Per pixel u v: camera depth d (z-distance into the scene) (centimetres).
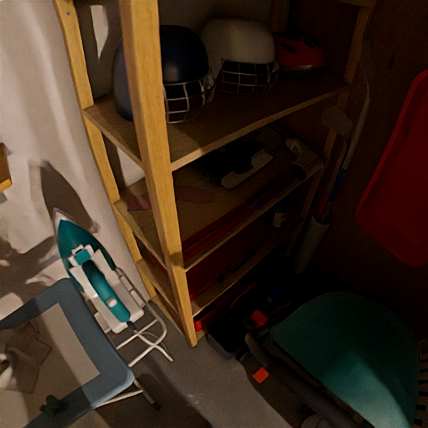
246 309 144.5
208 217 79.3
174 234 54.7
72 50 44.7
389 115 79.7
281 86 65.9
